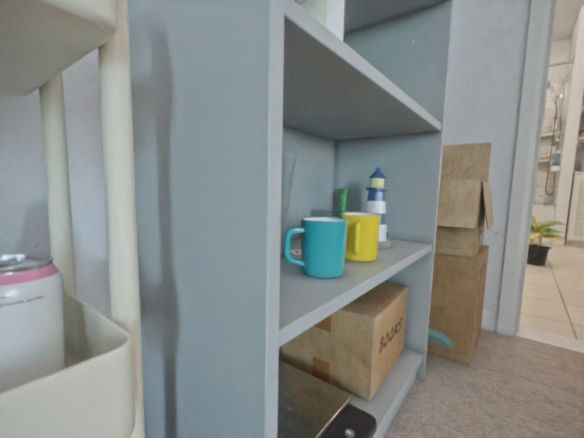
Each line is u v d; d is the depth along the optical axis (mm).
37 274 219
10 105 398
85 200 476
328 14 422
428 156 835
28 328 213
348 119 698
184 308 382
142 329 461
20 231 417
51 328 228
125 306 245
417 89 838
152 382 454
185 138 352
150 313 441
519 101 1125
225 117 306
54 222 336
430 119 715
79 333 289
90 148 475
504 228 1185
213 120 318
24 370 213
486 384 889
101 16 178
